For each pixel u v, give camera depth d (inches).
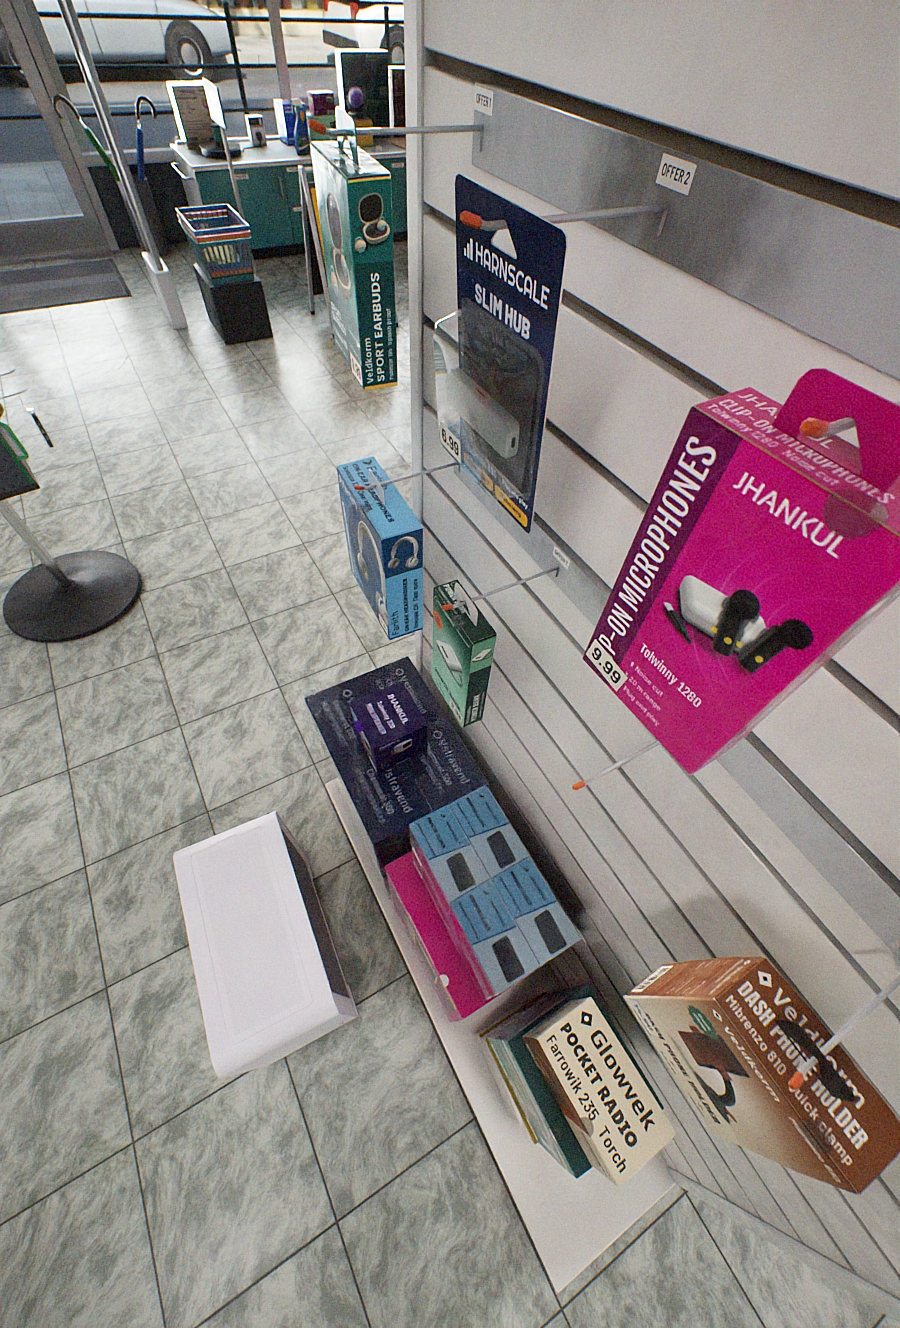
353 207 14.90
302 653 73.69
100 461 96.56
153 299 137.22
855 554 6.90
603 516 18.71
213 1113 45.07
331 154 15.39
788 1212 26.95
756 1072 13.32
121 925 52.99
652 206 12.20
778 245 10.74
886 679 12.34
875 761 13.36
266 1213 41.76
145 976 50.58
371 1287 39.78
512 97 15.00
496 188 17.08
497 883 29.26
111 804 60.03
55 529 85.61
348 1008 44.84
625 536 18.13
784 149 10.14
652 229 12.94
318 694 43.18
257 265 153.96
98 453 97.92
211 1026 36.21
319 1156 43.84
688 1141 35.54
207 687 69.69
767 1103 13.50
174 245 159.76
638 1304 39.96
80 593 76.03
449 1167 43.85
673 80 11.35
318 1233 41.27
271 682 70.65
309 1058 47.57
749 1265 41.44
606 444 17.23
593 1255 38.60
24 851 56.62
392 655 74.27
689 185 11.77
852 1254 23.23
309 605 78.89
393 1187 42.99
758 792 17.19
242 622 76.36
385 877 44.44
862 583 6.98
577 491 19.42
